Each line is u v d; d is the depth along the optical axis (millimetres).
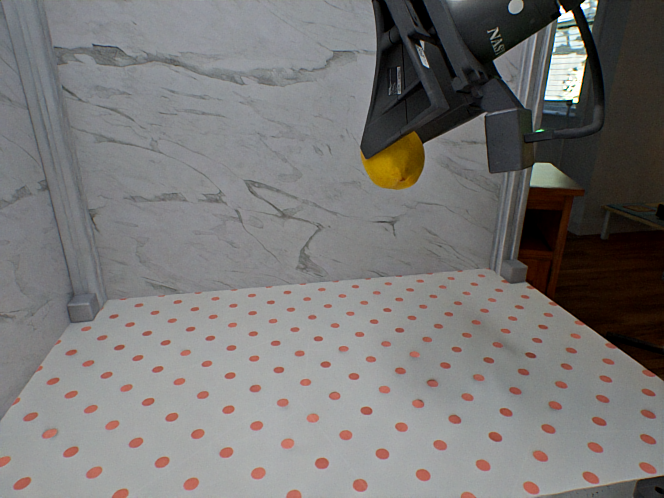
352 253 666
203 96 550
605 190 3468
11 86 463
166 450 371
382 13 303
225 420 403
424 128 383
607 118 3247
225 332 542
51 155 519
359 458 363
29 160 489
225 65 542
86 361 488
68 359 491
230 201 603
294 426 396
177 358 492
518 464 357
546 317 574
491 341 522
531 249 1899
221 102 556
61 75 514
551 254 1858
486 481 342
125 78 527
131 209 583
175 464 358
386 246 673
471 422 400
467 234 691
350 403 424
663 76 3204
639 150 3391
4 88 450
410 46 288
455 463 358
